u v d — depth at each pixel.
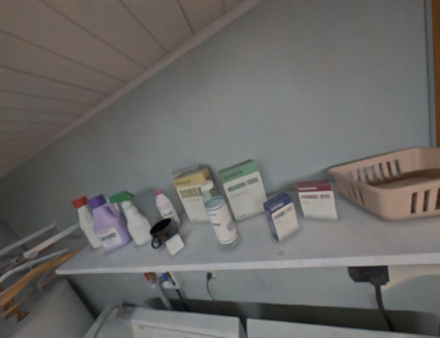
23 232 1.217
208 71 0.467
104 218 0.542
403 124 0.380
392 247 0.230
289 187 0.510
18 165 0.922
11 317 0.937
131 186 0.716
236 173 0.417
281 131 0.463
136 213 0.519
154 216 0.736
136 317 0.771
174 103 0.529
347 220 0.308
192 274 0.794
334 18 0.356
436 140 0.364
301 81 0.411
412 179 0.344
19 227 1.208
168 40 0.413
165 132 0.575
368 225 0.280
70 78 0.414
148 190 0.693
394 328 0.566
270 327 0.544
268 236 0.345
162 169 0.634
